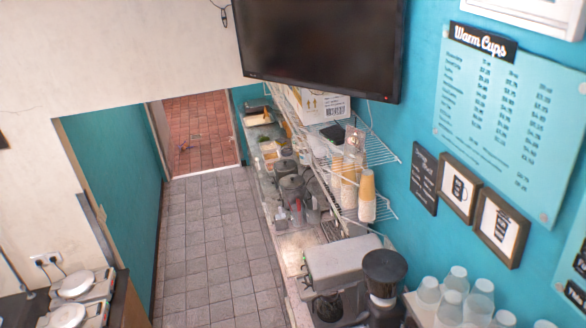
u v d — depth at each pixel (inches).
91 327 90.59
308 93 89.94
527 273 47.90
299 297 92.15
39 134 87.20
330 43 71.00
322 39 71.62
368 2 63.14
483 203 52.60
